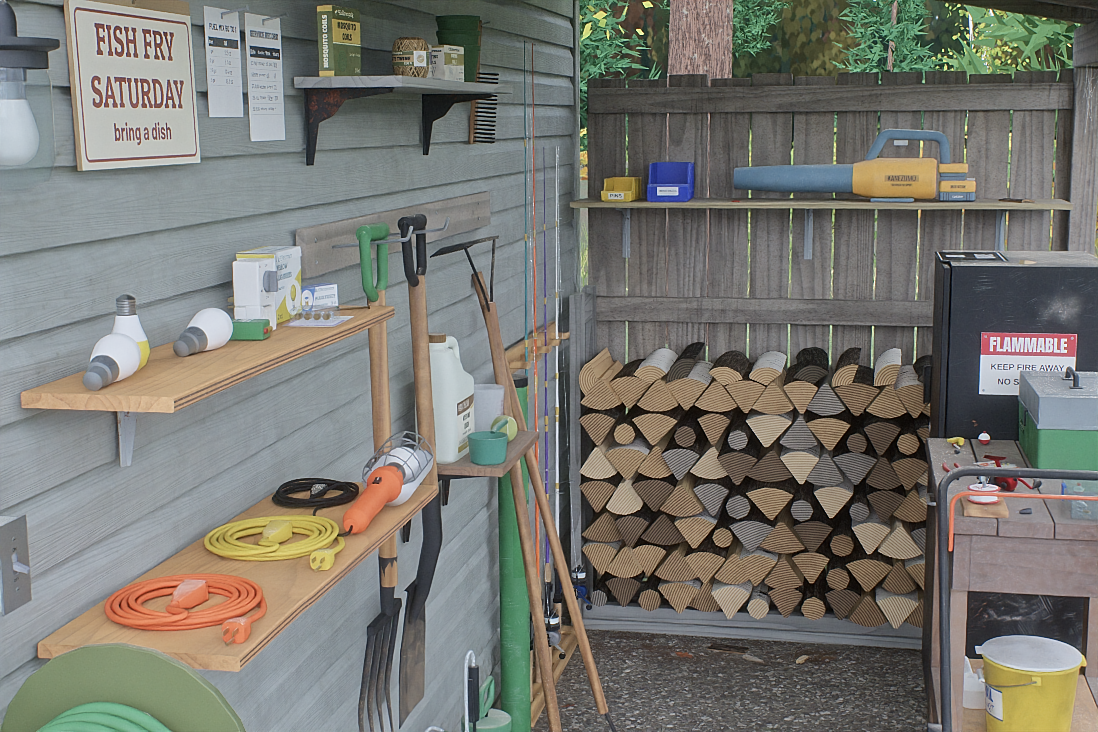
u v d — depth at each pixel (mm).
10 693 1835
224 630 1845
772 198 5250
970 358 4285
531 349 4602
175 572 2156
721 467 5078
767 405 4975
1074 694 3738
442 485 3709
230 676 2482
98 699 1669
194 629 1914
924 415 5006
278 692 2695
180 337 2082
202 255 2335
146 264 2151
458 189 3856
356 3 3051
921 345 5295
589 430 5076
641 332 5490
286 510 2504
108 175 2054
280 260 2400
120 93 2038
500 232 4293
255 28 2506
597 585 5287
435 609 3720
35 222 1857
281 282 2415
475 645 4123
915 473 4887
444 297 3722
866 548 5005
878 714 4504
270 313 2313
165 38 2171
